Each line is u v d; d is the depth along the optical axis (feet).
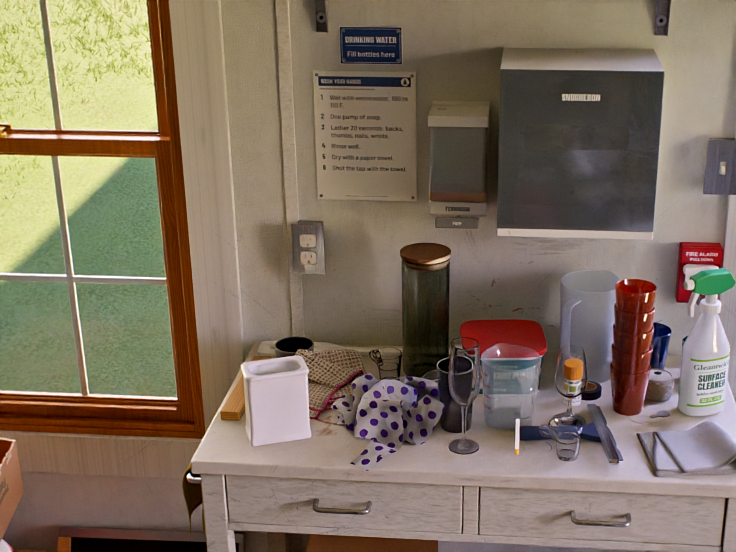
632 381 8.052
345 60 7.856
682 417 7.564
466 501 7.080
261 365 7.282
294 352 8.040
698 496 6.914
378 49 7.810
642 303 8.329
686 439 7.207
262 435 7.234
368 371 8.224
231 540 7.413
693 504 6.937
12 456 8.727
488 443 7.264
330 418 7.581
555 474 6.916
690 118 7.797
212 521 7.296
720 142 7.691
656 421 7.516
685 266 8.030
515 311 8.446
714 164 7.751
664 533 7.032
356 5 7.725
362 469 6.994
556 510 7.043
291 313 8.608
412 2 7.682
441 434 7.374
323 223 8.330
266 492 7.192
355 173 8.155
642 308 8.344
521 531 7.123
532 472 6.939
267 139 8.133
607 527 7.054
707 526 6.985
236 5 7.800
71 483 9.382
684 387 7.524
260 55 7.913
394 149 8.062
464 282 8.399
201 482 7.196
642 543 7.074
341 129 8.044
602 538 7.087
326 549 8.725
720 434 7.108
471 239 8.269
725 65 7.644
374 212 8.262
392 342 8.634
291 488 7.164
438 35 7.748
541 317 8.445
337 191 8.217
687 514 6.967
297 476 7.054
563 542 7.124
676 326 8.371
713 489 6.816
